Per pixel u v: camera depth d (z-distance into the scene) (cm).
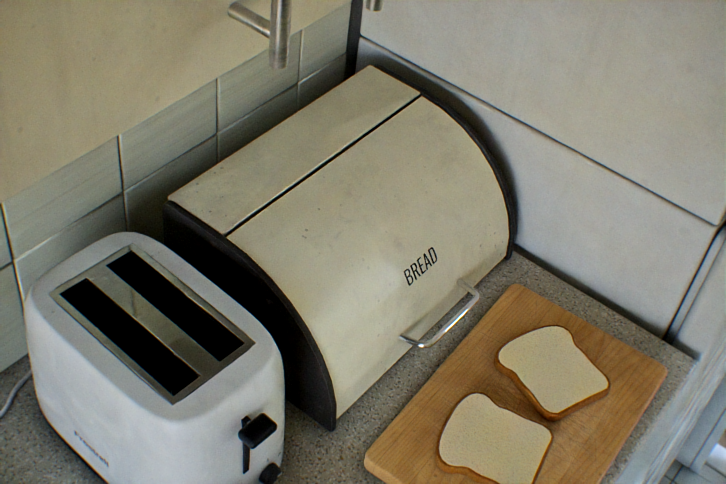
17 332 110.0
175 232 109.1
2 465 103.5
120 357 91.3
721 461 221.7
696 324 123.4
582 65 114.3
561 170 124.4
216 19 58.5
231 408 89.9
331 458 108.1
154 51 55.5
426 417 110.8
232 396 89.9
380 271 111.3
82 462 104.7
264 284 102.9
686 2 102.2
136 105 56.7
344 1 68.8
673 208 116.7
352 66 141.4
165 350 93.4
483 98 126.5
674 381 120.7
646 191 118.1
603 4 108.5
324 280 106.5
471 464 105.5
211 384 90.3
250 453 96.5
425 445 108.1
